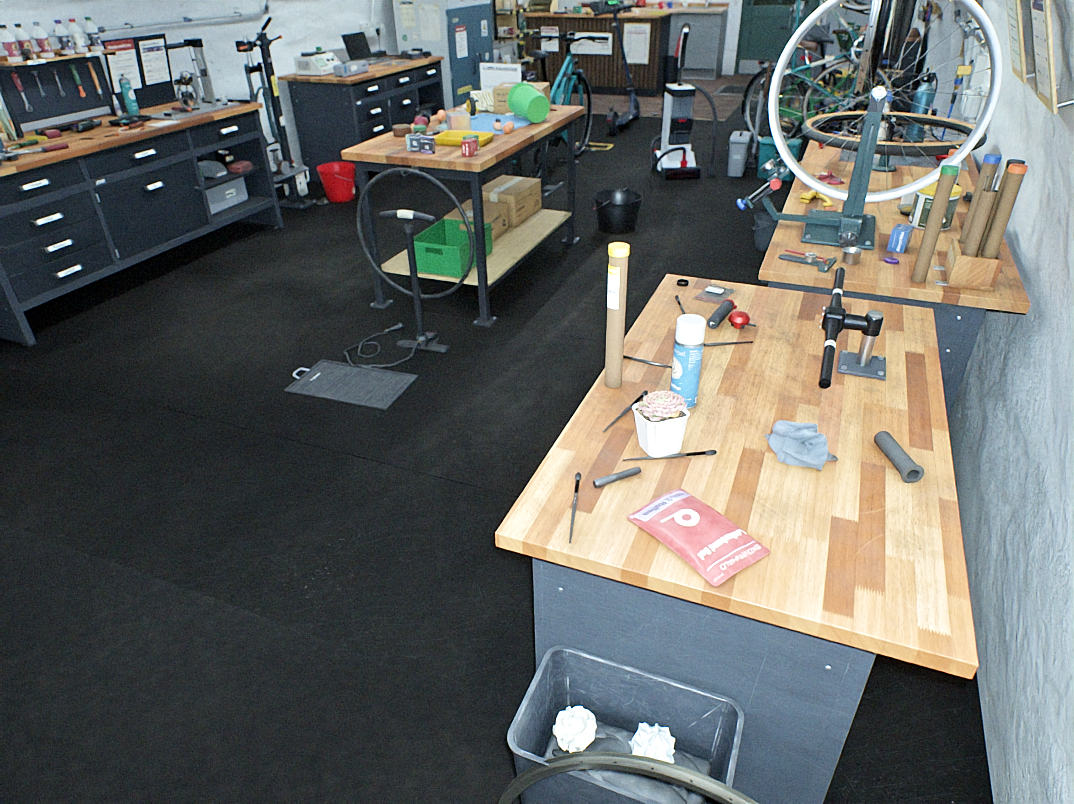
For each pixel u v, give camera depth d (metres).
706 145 7.043
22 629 2.084
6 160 3.454
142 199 4.048
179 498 2.584
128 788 1.679
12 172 3.355
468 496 2.564
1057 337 1.789
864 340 1.578
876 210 2.569
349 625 2.081
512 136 3.703
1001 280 2.019
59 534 2.433
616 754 1.111
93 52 4.030
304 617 2.109
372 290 4.151
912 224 2.409
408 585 2.208
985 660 1.860
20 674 1.952
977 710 1.815
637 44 9.098
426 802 1.638
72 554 2.344
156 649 2.015
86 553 2.353
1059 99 1.831
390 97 6.052
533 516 1.211
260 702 1.866
